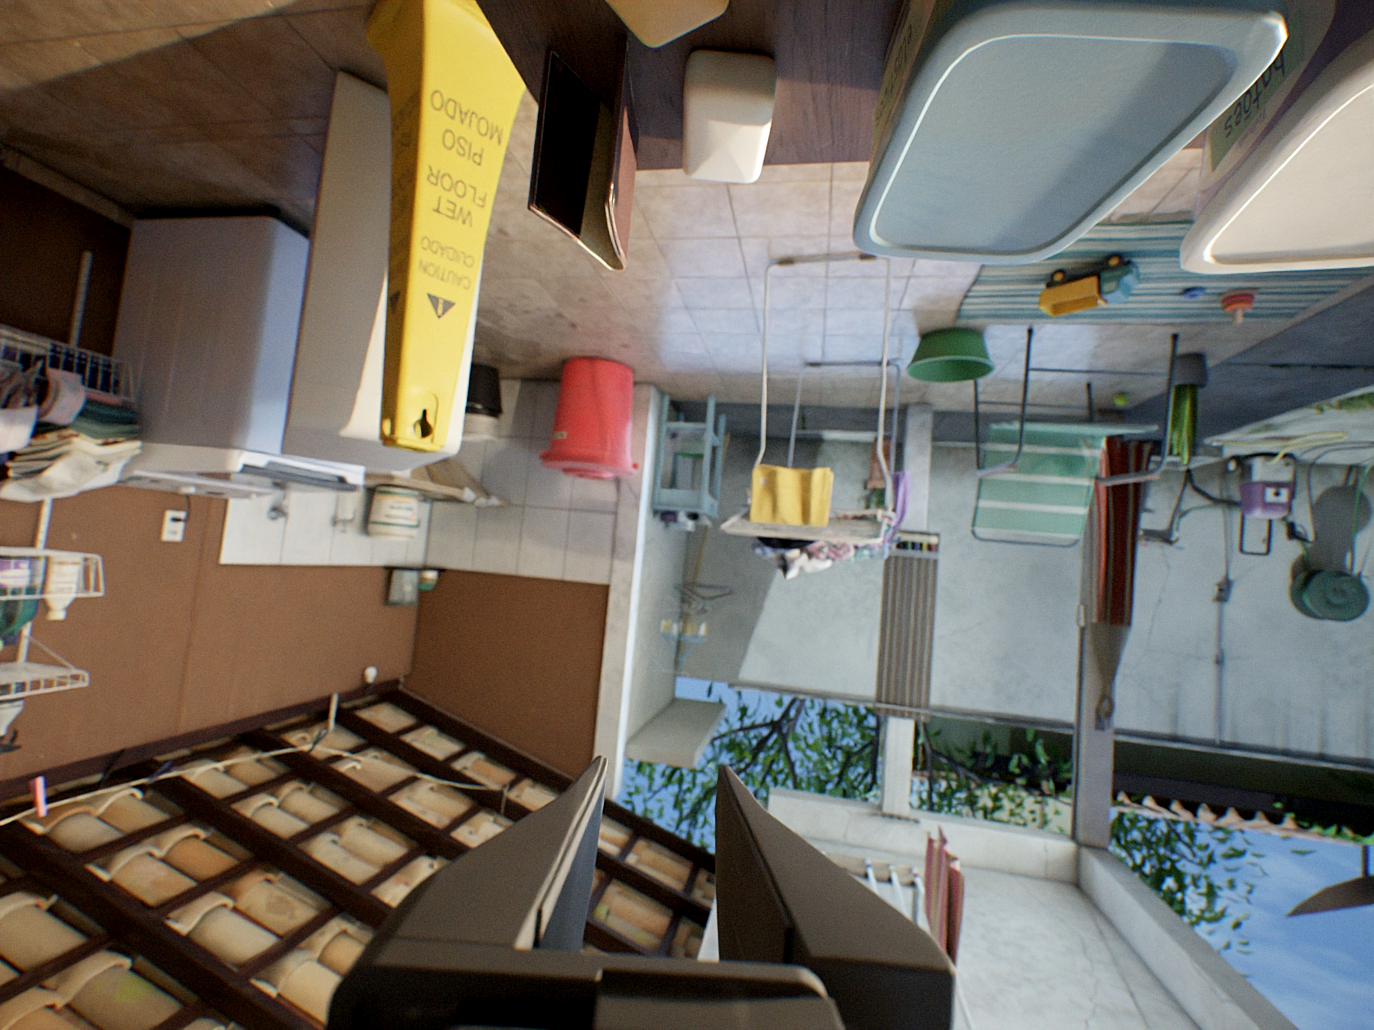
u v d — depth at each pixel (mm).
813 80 405
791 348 3143
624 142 415
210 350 2147
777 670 5156
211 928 2113
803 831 3823
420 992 74
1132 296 2267
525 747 3957
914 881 2924
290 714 3284
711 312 2777
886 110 341
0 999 1639
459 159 1276
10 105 1758
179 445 2133
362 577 3648
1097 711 3563
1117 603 3473
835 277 2344
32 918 1900
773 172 1751
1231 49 238
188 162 1963
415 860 2778
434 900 88
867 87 407
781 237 2094
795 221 1989
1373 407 3209
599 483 4010
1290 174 306
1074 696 4713
